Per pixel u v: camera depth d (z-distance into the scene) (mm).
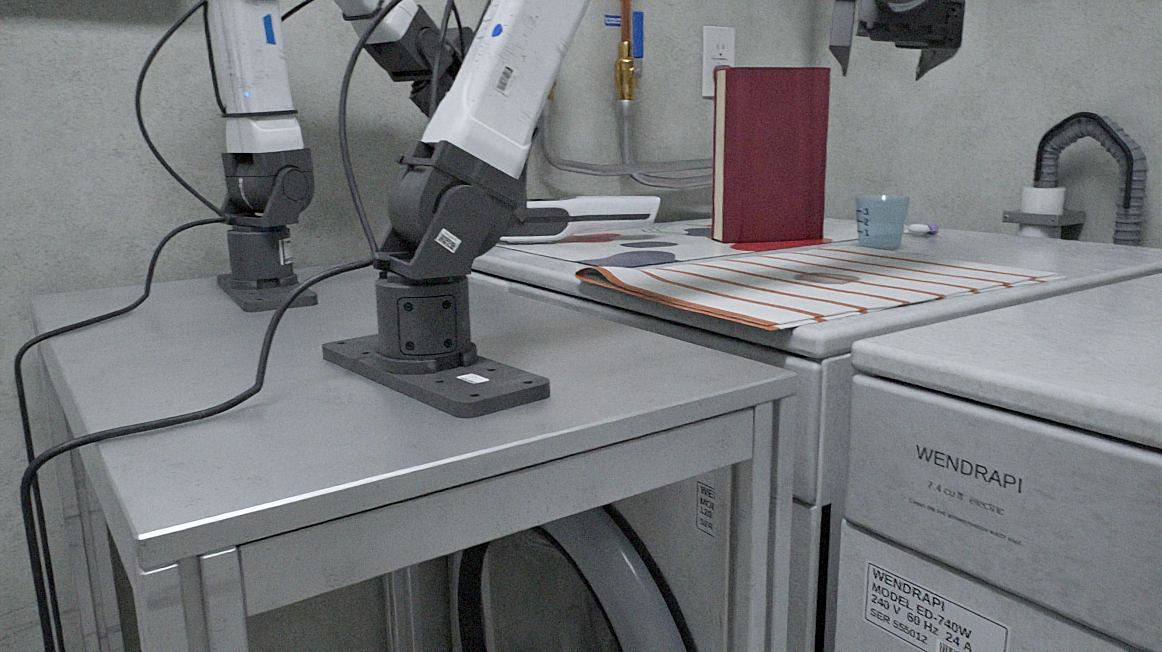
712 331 741
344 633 1259
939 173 1413
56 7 937
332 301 871
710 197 1514
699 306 725
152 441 478
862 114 1521
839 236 1188
